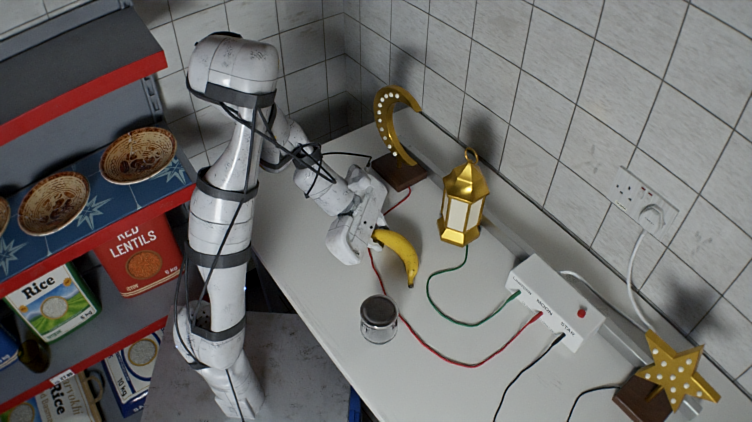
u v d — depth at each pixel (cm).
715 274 81.6
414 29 126.9
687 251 85.8
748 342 79.1
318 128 176.4
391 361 90.7
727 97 66.5
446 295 100.6
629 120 85.7
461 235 107.7
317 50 154.8
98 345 126.5
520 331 93.3
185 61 128.7
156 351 158.2
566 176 106.1
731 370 84.8
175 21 119.4
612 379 87.1
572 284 102.3
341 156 128.0
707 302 85.4
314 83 162.6
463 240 107.8
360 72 159.7
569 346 91.3
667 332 93.5
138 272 132.1
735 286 78.3
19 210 100.4
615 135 90.1
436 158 128.0
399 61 139.1
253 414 95.7
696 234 82.5
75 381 151.0
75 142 118.2
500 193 120.0
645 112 81.9
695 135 74.8
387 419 83.0
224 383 83.4
